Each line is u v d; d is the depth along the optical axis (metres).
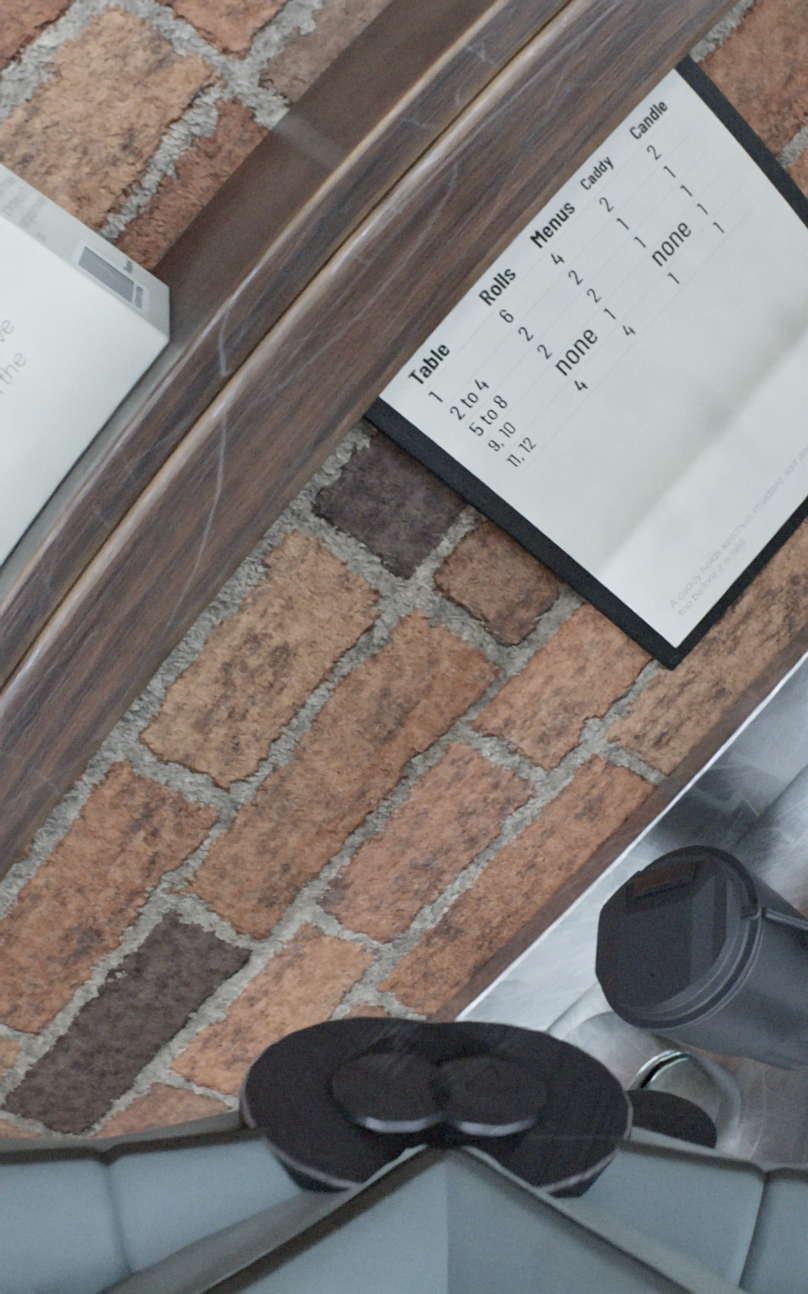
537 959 0.656
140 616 0.243
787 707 0.618
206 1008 0.629
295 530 0.504
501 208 0.222
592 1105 0.058
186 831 0.564
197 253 0.356
